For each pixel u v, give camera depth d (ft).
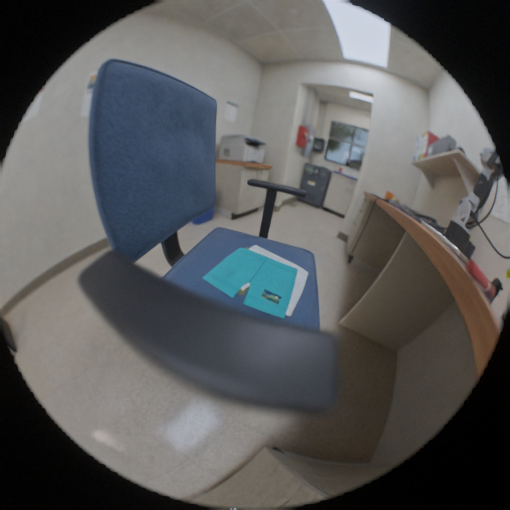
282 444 0.688
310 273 1.469
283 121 5.114
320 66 2.614
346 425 0.760
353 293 3.265
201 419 0.950
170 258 1.497
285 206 8.611
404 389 0.760
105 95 0.204
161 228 1.023
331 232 6.438
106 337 1.431
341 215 8.999
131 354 1.422
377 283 1.789
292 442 0.702
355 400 1.112
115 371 1.059
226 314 0.271
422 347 1.035
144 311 0.232
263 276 1.301
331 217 8.564
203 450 0.521
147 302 0.251
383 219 3.209
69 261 2.125
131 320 0.206
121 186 0.579
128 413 0.608
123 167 0.547
